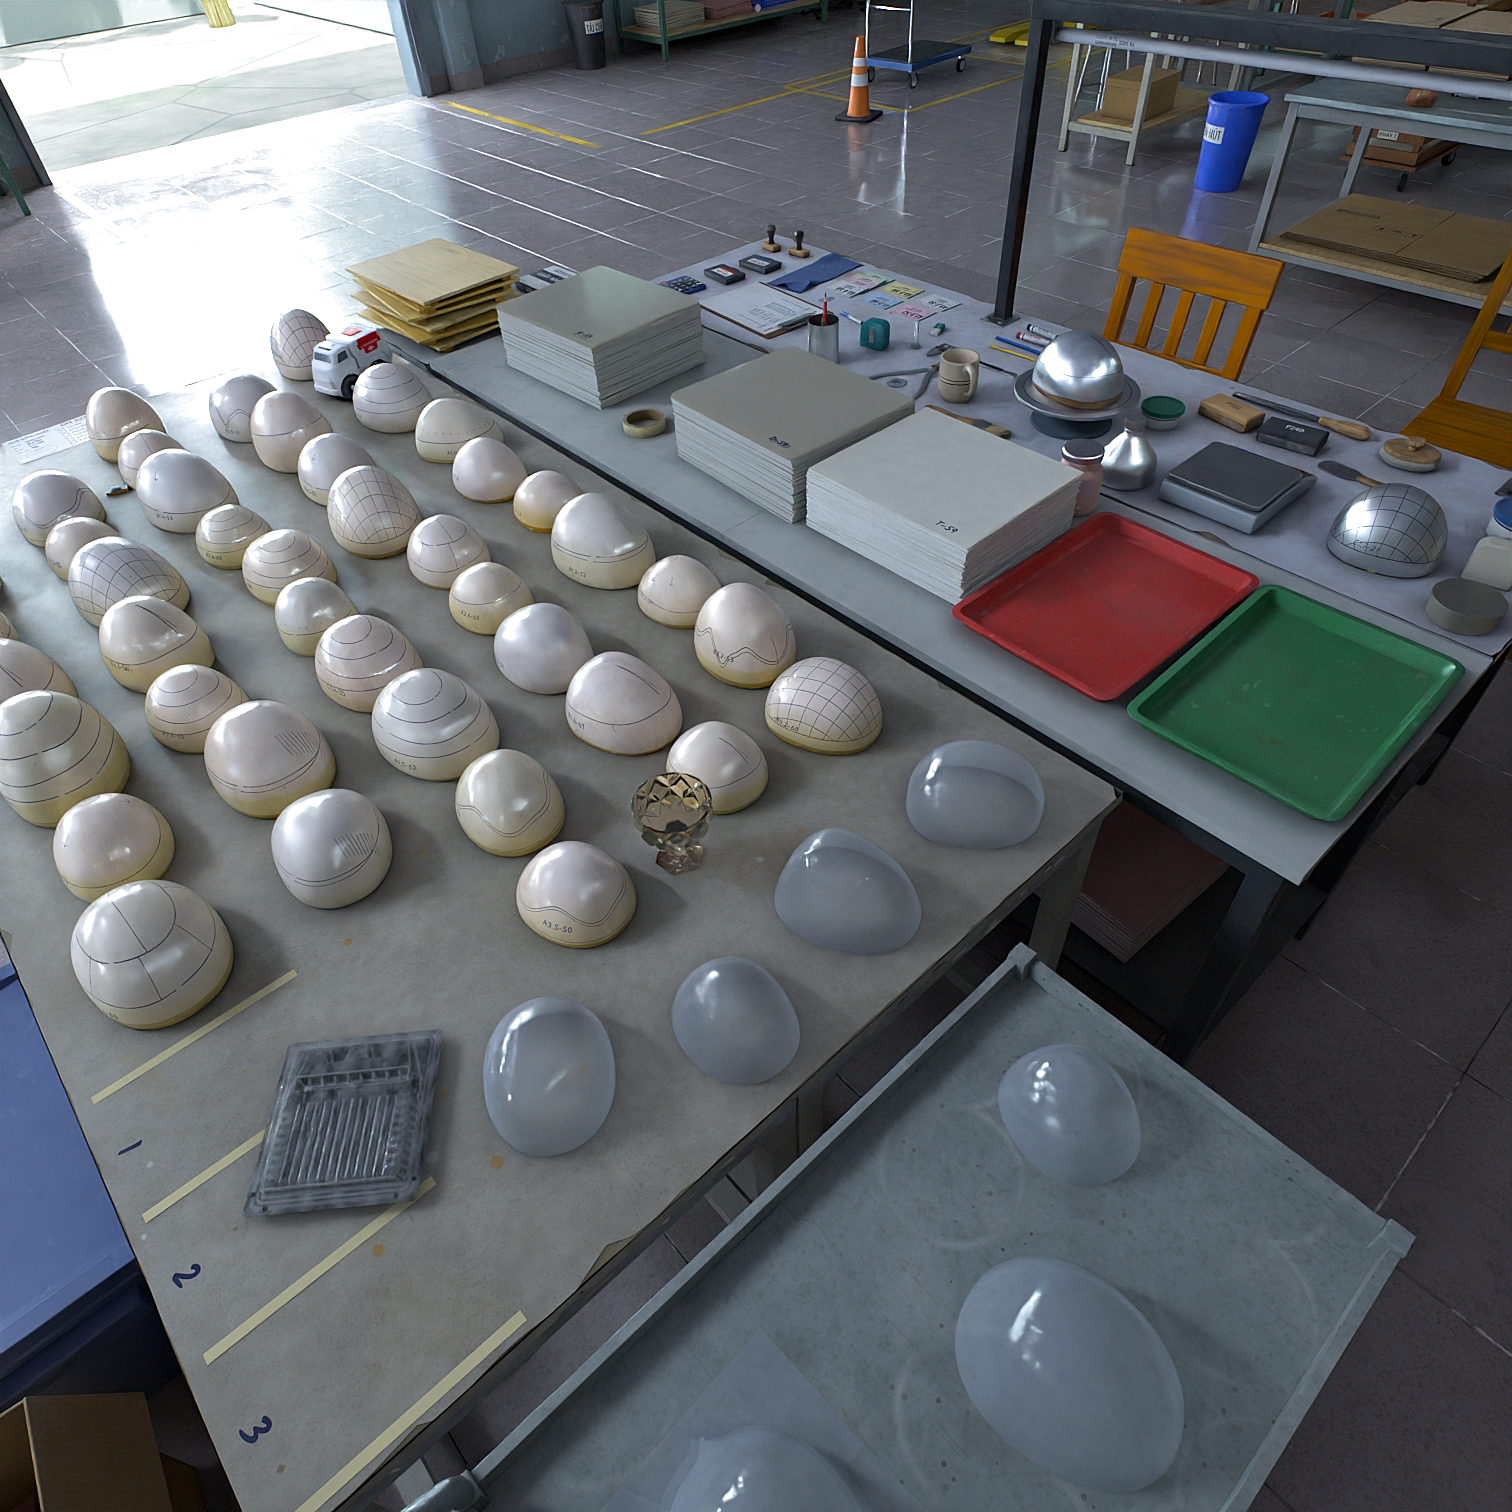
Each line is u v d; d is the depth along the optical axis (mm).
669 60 8429
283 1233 1017
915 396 2262
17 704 1404
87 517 1990
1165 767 1423
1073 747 1475
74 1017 1210
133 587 1731
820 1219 1007
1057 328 2495
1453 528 1804
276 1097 1124
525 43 8227
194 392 2458
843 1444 872
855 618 1721
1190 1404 881
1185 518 1868
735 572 1805
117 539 1774
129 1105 1125
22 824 1444
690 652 1649
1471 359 2668
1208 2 5442
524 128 7049
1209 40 7989
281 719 1428
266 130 7366
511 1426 1519
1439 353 3907
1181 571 1745
